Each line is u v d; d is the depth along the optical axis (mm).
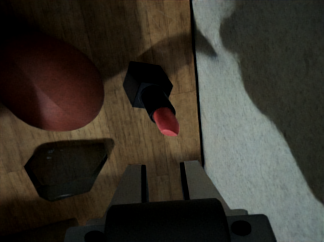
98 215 411
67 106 273
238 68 265
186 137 382
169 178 404
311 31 178
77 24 307
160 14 315
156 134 373
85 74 278
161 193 412
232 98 288
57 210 397
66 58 272
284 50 203
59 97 269
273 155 246
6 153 352
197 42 334
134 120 361
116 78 336
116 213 137
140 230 129
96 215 410
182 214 134
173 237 127
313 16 174
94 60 324
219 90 311
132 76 320
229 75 283
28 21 299
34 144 353
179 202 142
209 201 140
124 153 377
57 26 305
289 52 199
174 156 391
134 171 220
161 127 273
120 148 373
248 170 293
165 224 131
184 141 384
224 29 271
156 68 330
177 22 322
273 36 210
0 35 272
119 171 387
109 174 387
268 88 230
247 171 296
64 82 268
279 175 245
